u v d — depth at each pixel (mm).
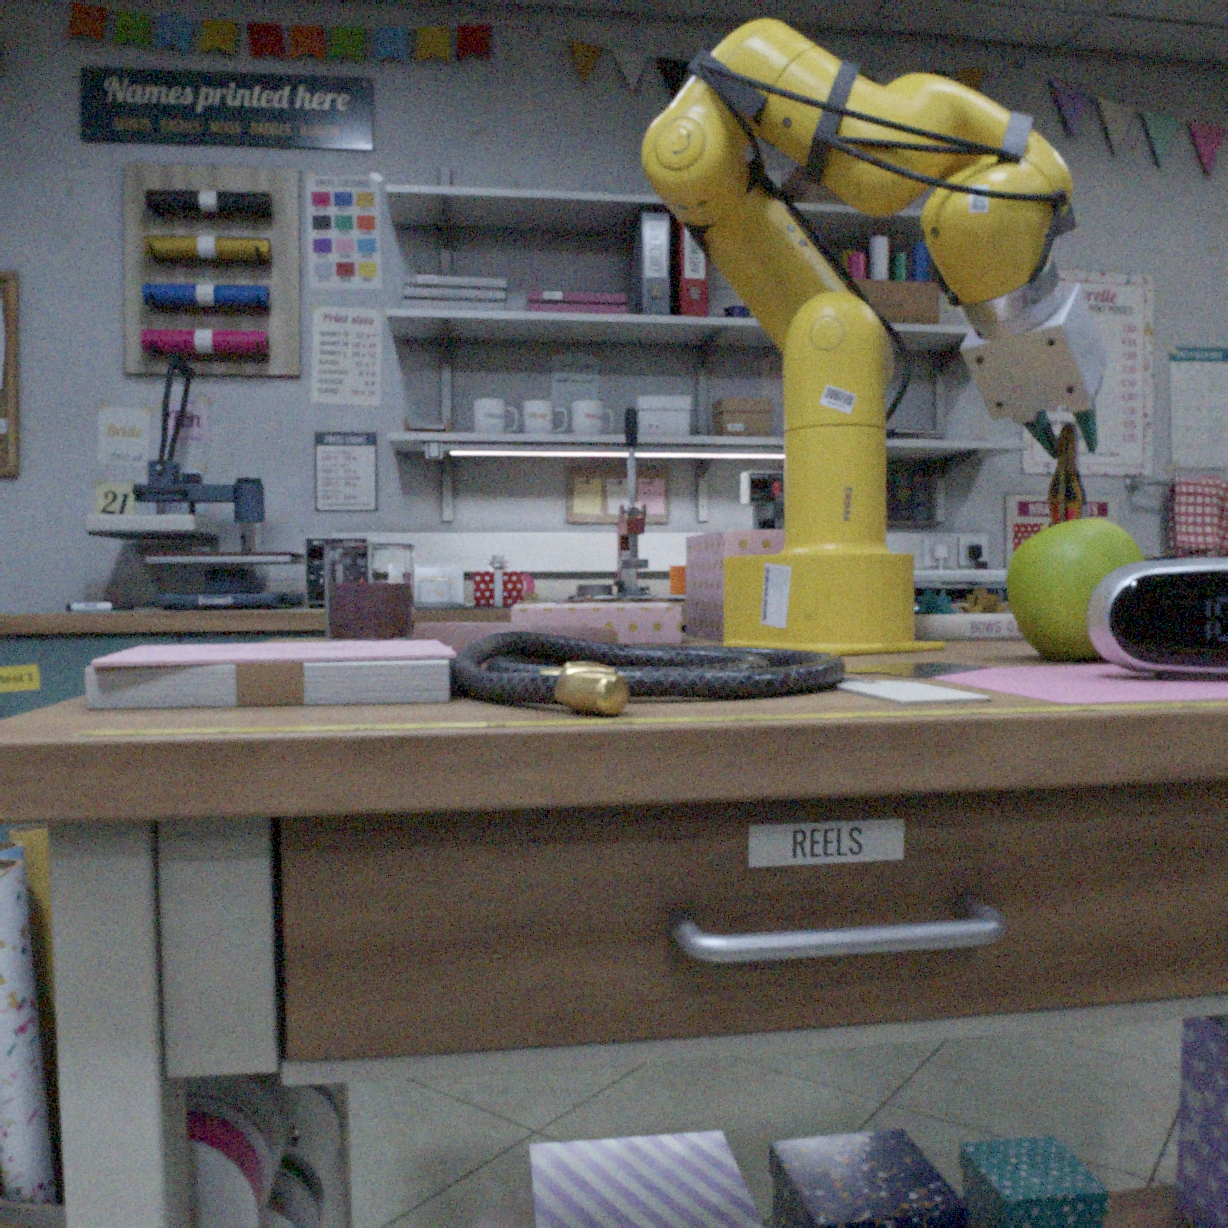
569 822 439
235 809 389
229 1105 536
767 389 2919
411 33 2752
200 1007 424
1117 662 570
